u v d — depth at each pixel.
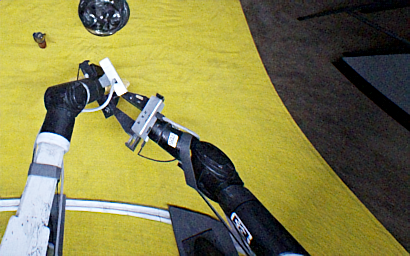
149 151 0.718
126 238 0.637
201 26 0.922
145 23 0.921
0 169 0.685
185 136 0.473
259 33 1.698
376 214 1.337
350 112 1.501
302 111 1.479
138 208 0.643
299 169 0.733
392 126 1.492
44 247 0.290
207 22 0.932
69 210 0.651
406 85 1.409
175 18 0.935
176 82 0.817
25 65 0.827
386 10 1.794
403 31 1.731
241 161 0.723
